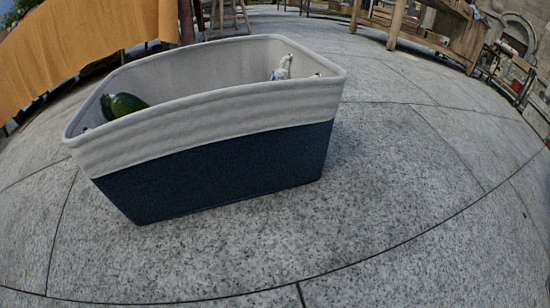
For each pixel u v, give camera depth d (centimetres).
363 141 45.8
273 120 22.8
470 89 108.1
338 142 45.1
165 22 70.8
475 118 67.0
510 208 32.5
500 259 24.2
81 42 61.2
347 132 47.8
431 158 43.5
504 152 51.1
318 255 29.1
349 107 55.9
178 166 23.6
